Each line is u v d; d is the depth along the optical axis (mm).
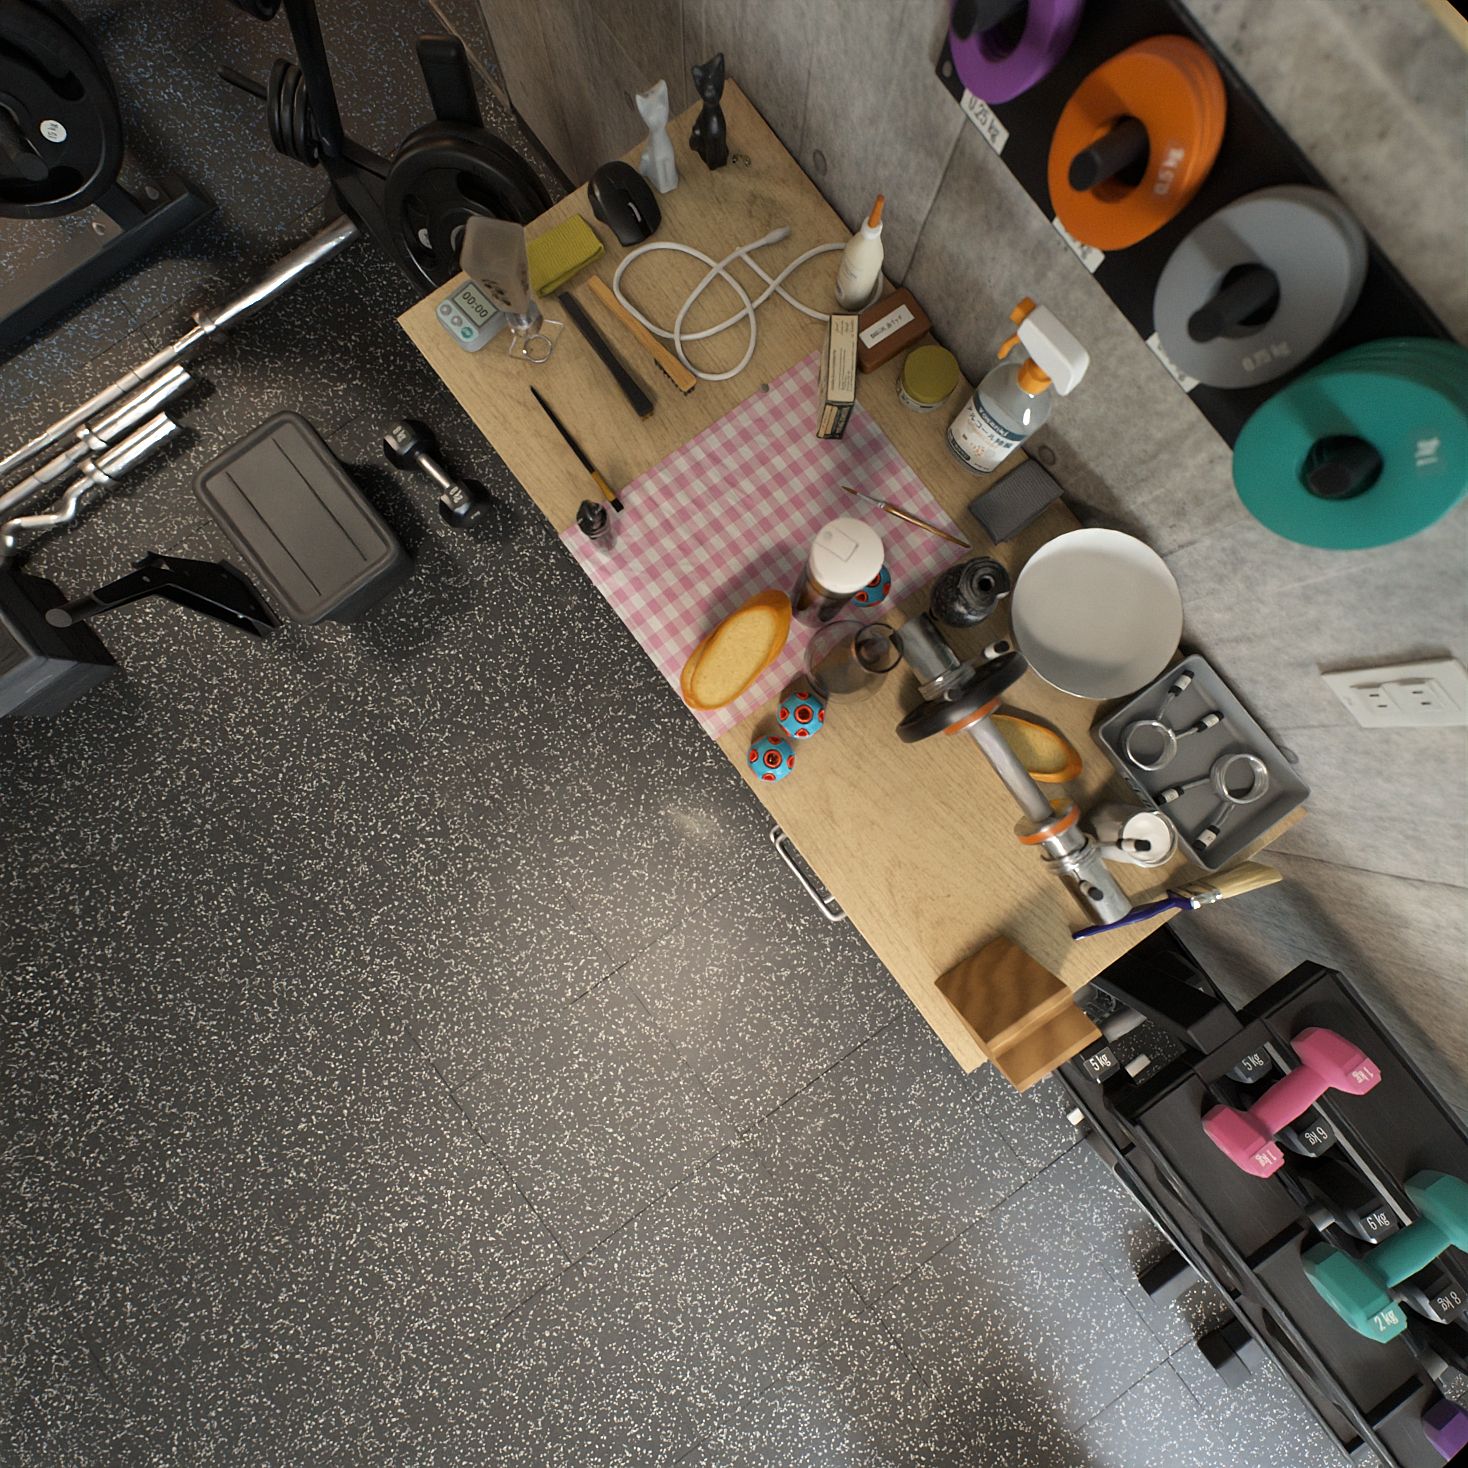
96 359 1657
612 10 1013
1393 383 435
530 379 841
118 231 1595
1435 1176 777
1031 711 827
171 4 1689
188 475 1647
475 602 1636
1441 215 410
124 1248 1582
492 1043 1599
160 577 1341
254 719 1626
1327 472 467
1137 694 804
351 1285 1579
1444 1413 771
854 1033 1600
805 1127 1592
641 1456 1566
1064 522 835
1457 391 423
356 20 1688
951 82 613
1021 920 817
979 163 647
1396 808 723
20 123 1237
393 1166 1588
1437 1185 767
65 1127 1592
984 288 739
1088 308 646
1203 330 475
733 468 835
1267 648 728
